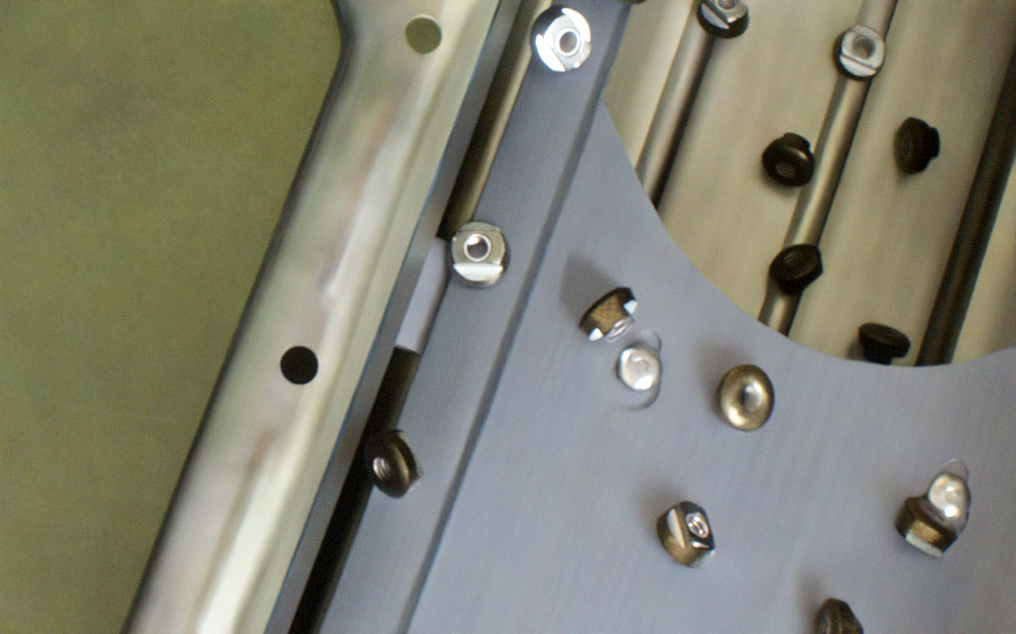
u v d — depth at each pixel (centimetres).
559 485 65.8
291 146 78.0
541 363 66.4
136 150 78.0
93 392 76.6
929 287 77.0
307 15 78.8
